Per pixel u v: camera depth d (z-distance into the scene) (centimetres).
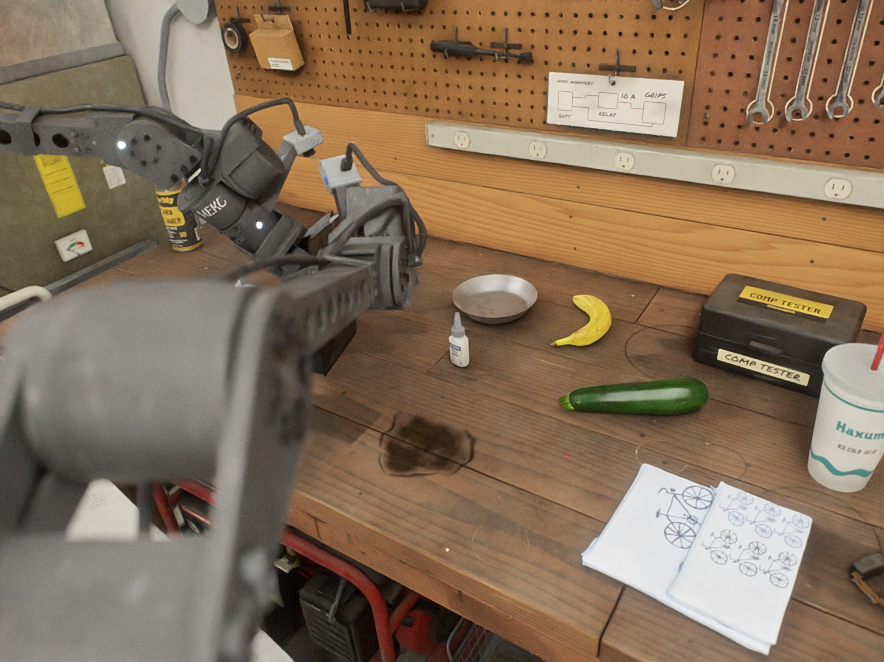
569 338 108.7
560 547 76.2
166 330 20.4
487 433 93.1
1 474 19.6
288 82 148.6
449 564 75.3
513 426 93.9
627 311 117.2
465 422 95.3
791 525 74.7
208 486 138.0
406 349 111.7
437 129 130.1
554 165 123.5
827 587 69.9
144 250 184.5
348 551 91.6
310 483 87.1
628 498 80.0
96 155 71.2
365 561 90.4
